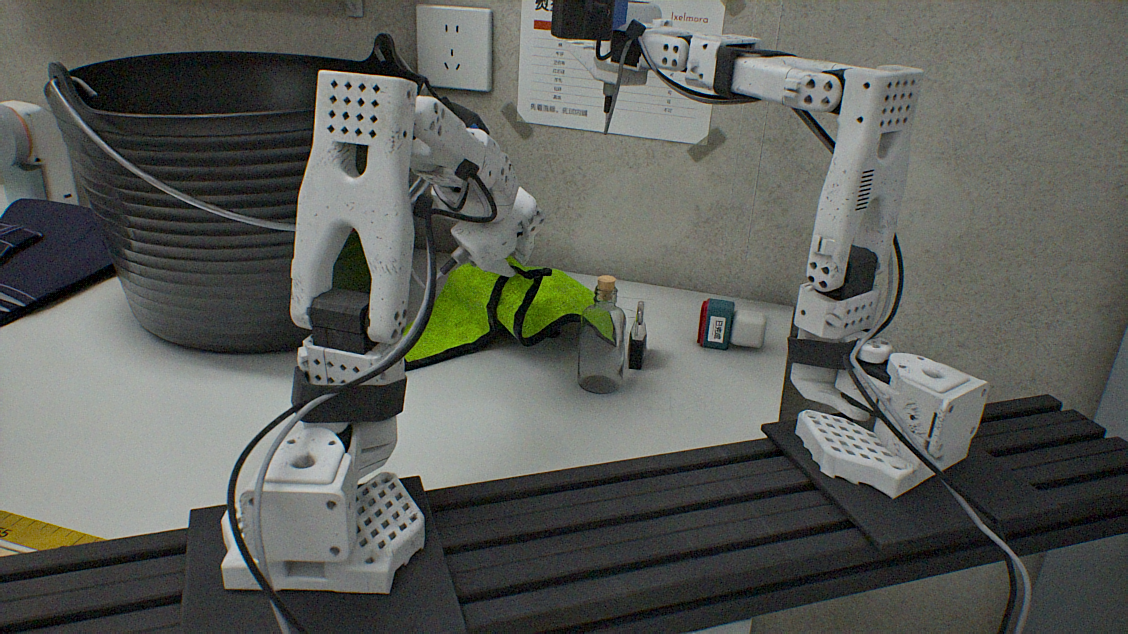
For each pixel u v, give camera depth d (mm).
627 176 935
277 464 428
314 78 951
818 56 831
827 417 597
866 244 586
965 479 566
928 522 522
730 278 945
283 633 385
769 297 940
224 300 739
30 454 628
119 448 639
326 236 465
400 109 447
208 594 444
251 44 1011
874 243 581
